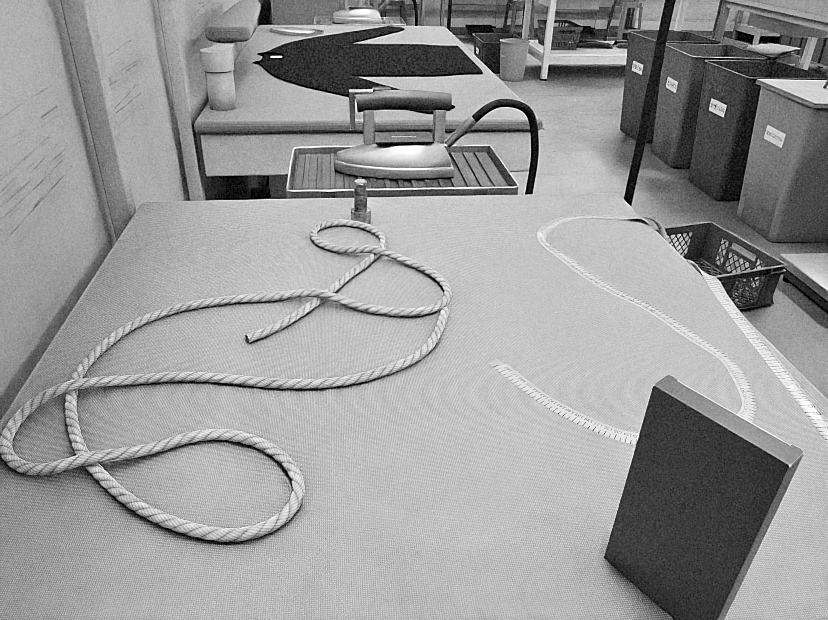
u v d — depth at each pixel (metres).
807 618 0.425
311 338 0.697
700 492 0.375
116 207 0.977
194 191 1.498
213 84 1.459
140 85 1.204
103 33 1.018
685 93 3.417
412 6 7.287
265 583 0.440
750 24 3.899
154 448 0.536
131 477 0.520
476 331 0.716
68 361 0.651
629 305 0.772
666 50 3.599
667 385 0.378
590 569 0.456
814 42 4.046
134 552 0.459
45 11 0.813
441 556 0.462
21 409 0.569
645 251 0.900
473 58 2.119
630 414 0.601
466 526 0.486
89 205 0.940
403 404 0.606
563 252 0.891
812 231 2.805
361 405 0.604
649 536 0.419
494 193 1.102
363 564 0.455
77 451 0.532
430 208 1.015
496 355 0.677
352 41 2.314
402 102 1.105
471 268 0.844
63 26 0.867
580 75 5.830
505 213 1.005
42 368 0.640
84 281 0.912
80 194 0.908
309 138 1.457
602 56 5.564
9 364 0.699
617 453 0.556
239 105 1.535
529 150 1.527
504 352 0.682
